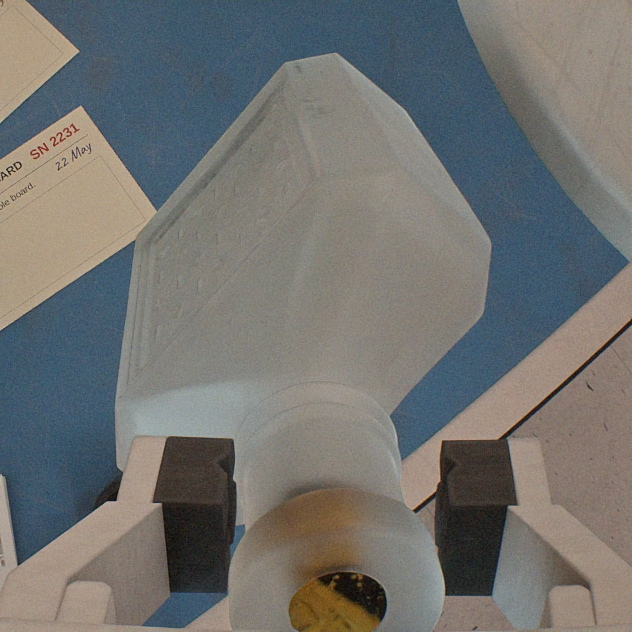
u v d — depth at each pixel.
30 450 0.547
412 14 0.551
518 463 0.148
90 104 0.572
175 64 0.568
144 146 0.564
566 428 1.262
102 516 0.150
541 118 0.200
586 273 0.513
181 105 0.564
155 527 0.152
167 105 0.565
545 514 0.138
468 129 0.536
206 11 0.570
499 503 0.142
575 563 0.128
